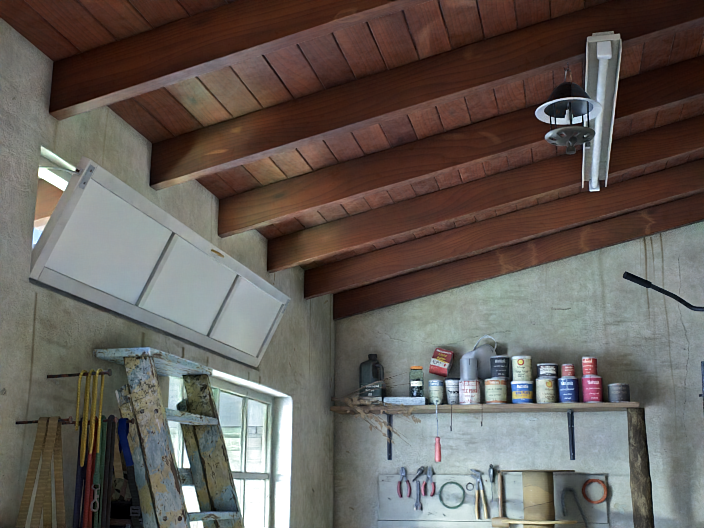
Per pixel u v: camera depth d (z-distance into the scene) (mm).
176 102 2822
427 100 2862
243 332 3758
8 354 2204
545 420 4989
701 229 5039
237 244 3806
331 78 2891
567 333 5069
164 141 3035
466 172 3940
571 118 2741
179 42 2392
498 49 2849
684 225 5032
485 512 4904
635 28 2767
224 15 2381
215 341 3512
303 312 4725
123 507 2401
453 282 5216
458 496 4980
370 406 4955
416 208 4077
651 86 3342
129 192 2586
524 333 5121
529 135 3401
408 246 4684
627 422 4894
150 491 2485
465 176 3984
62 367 2438
